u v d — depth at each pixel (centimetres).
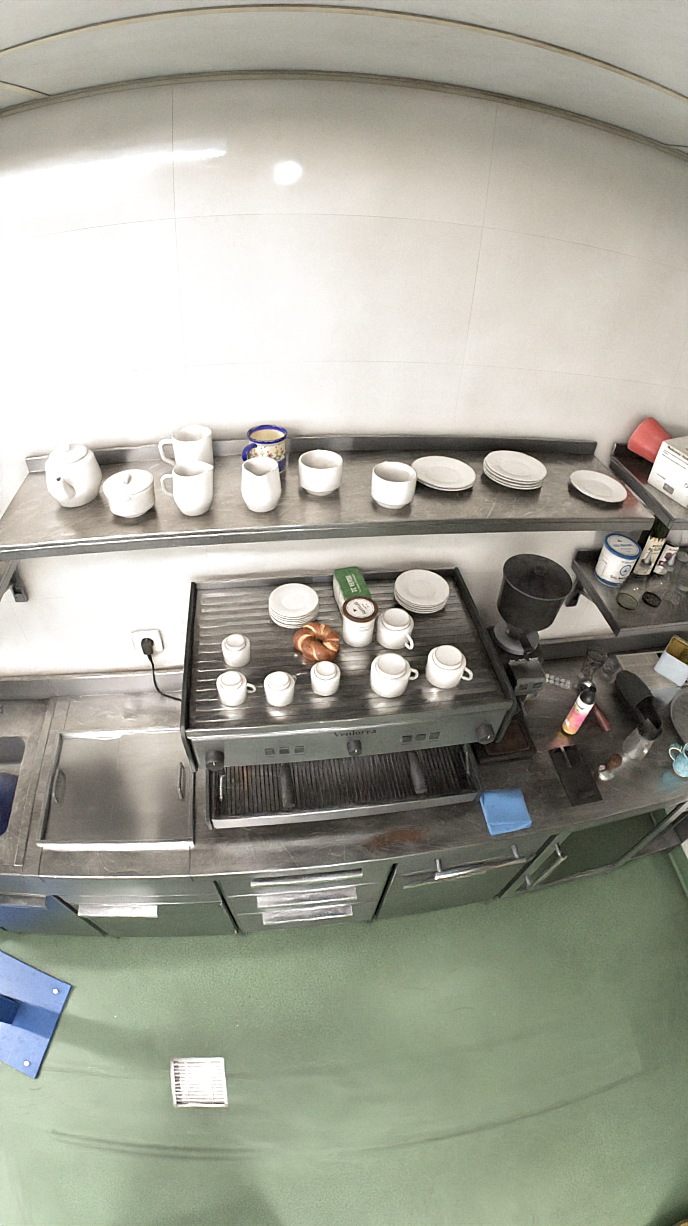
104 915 143.4
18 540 92.5
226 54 53.6
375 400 116.2
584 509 109.2
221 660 122.6
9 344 93.0
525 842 149.0
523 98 70.9
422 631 132.7
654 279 100.4
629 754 156.2
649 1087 136.8
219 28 41.0
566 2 24.5
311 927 195.0
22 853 124.1
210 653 124.1
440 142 78.9
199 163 76.9
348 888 152.8
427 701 116.6
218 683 111.8
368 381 112.9
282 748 113.1
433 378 114.1
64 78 51.1
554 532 149.9
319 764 145.2
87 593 141.1
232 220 85.6
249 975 178.6
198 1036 158.5
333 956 186.4
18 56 34.2
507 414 122.4
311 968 182.3
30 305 88.7
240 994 172.6
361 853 133.6
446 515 103.6
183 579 143.0
